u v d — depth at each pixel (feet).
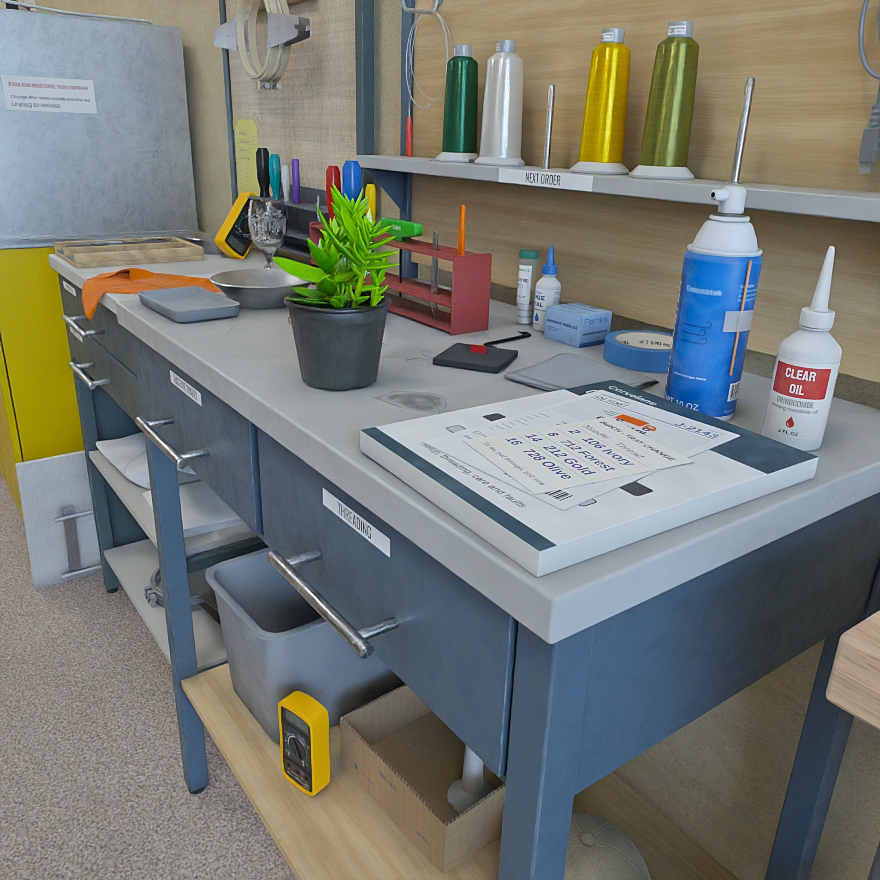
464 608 1.738
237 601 4.187
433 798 3.569
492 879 3.223
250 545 4.919
